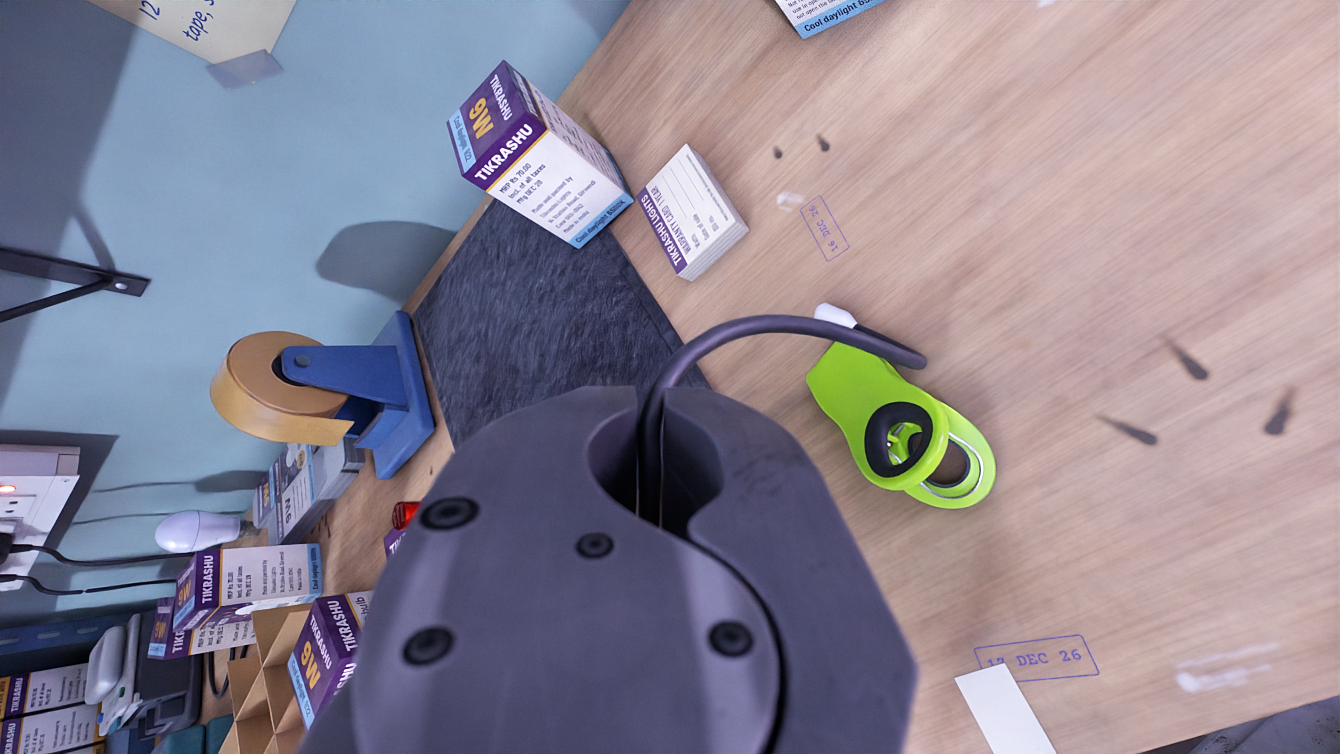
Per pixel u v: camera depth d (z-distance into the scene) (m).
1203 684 0.215
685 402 0.136
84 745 0.953
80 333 0.560
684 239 0.390
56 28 0.388
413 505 0.285
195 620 0.608
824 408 0.300
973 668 0.259
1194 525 0.223
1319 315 0.213
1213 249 0.234
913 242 0.310
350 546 0.654
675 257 0.393
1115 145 0.260
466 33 0.482
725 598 0.068
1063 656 0.240
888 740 0.052
